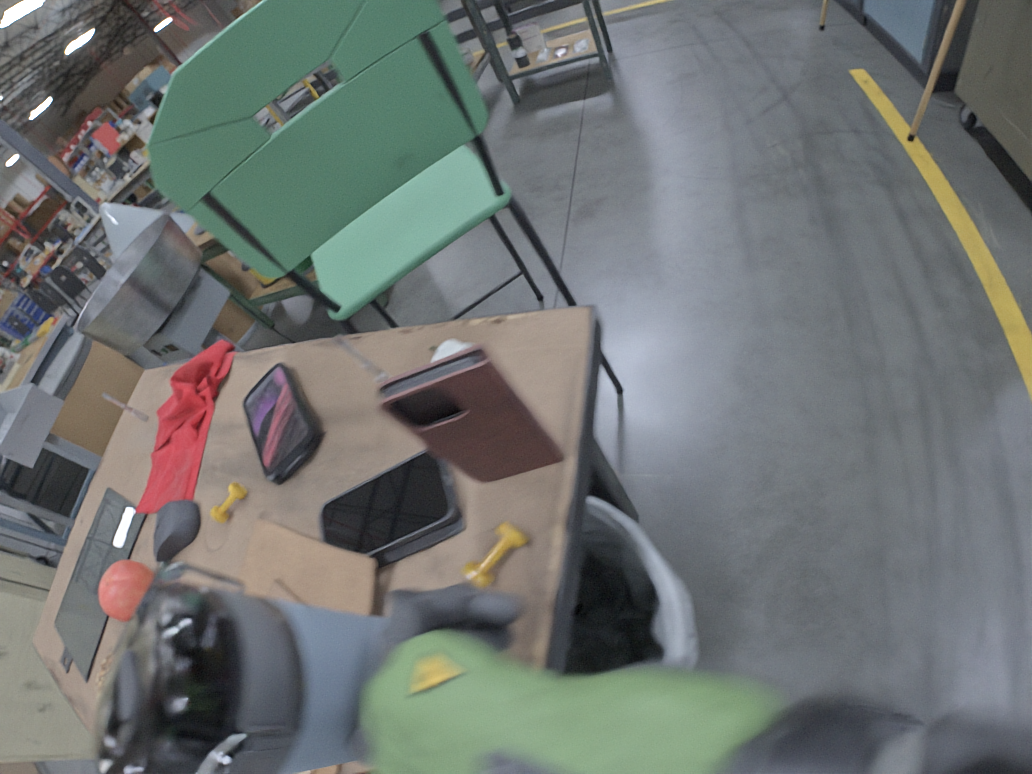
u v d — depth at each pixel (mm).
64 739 962
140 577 462
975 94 960
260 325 2205
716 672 85
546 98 2265
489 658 104
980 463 723
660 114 1788
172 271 1059
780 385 1022
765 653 757
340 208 573
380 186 578
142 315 1019
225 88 383
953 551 678
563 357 426
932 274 963
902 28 1254
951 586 650
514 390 291
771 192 1328
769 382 1038
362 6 388
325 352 584
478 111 559
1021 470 671
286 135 460
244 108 410
